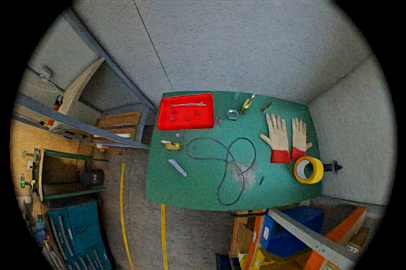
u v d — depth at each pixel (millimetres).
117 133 560
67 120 129
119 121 584
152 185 318
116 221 821
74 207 407
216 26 176
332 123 259
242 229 585
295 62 218
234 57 286
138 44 213
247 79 387
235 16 134
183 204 296
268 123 331
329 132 284
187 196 302
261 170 304
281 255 197
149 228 803
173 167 329
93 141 577
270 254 247
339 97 185
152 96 552
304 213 269
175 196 304
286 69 269
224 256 664
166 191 310
